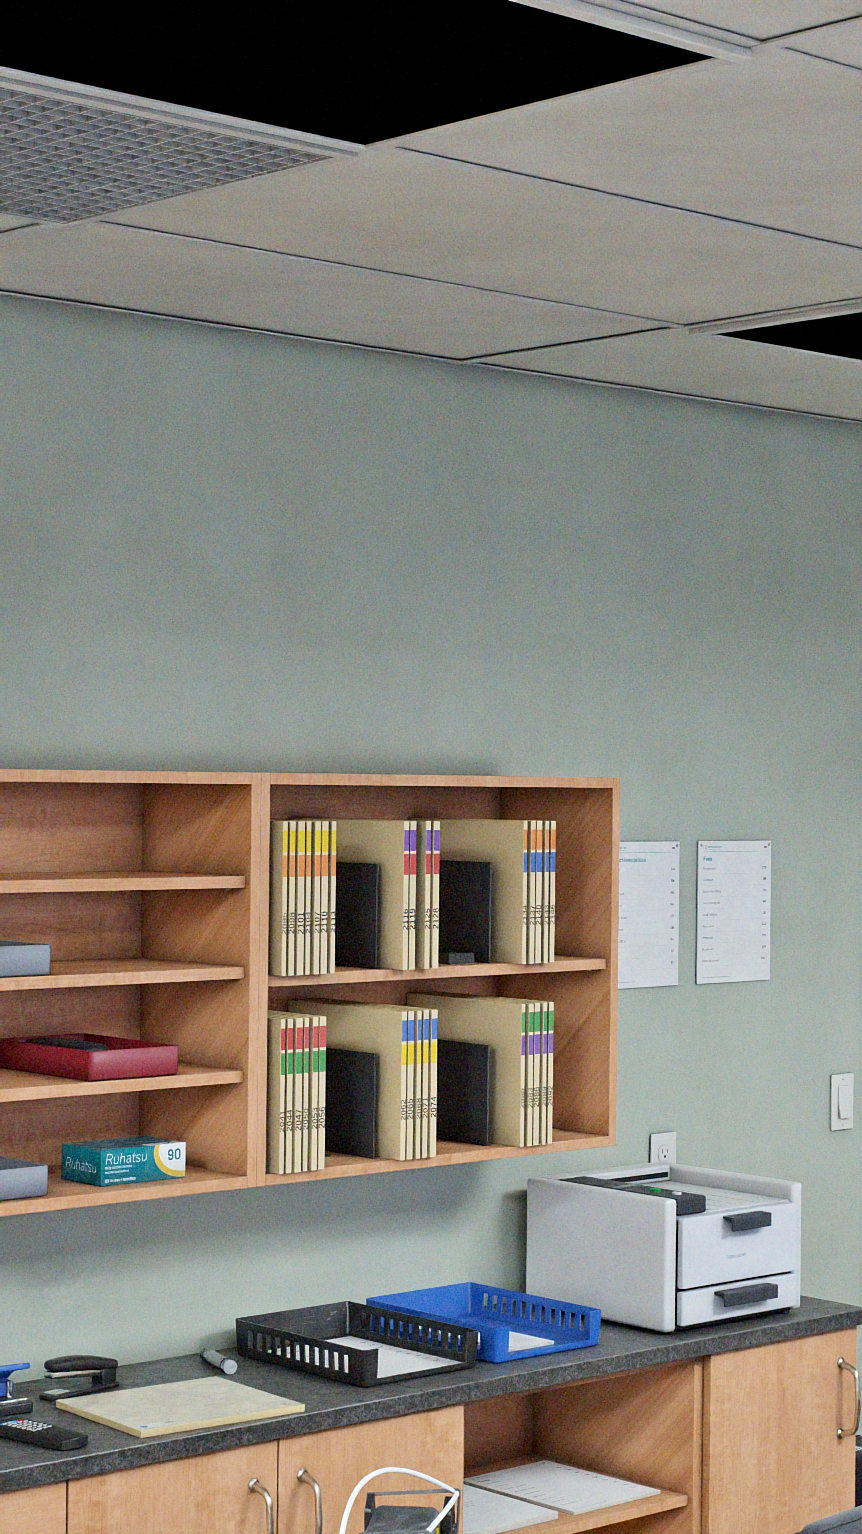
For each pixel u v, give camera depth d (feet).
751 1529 15.824
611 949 15.656
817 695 18.394
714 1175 16.674
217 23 8.870
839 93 9.817
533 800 16.136
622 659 17.131
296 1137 14.051
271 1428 13.374
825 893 18.462
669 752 17.424
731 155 10.811
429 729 16.045
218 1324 15.027
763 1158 18.054
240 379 15.091
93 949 14.375
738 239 12.467
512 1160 16.517
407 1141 14.570
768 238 12.436
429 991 15.969
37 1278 14.231
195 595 14.892
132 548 14.609
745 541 17.898
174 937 14.364
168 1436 13.014
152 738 14.704
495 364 16.288
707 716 17.662
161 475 14.734
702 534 17.620
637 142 10.610
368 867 14.641
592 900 15.768
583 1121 15.803
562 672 16.777
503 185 11.403
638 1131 17.253
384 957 14.639
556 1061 15.971
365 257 13.005
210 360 14.951
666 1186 16.697
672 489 17.428
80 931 14.319
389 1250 15.860
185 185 11.325
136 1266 14.654
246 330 15.043
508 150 10.772
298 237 12.546
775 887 18.118
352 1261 15.672
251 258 13.065
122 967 13.768
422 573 16.001
